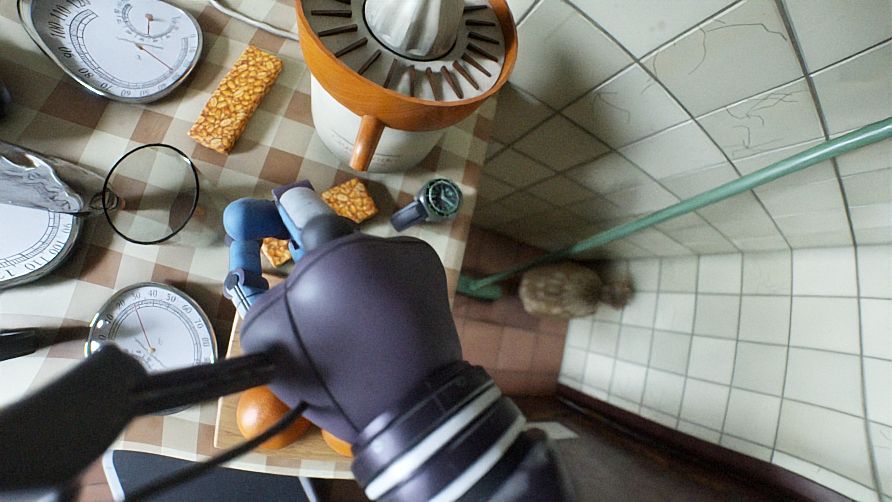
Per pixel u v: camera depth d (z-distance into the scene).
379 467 0.071
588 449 0.820
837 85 0.237
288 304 0.082
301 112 0.278
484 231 1.244
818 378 0.539
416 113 0.173
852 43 0.204
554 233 1.093
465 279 1.075
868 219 0.429
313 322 0.081
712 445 0.718
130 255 0.203
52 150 0.175
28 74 0.173
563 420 1.068
